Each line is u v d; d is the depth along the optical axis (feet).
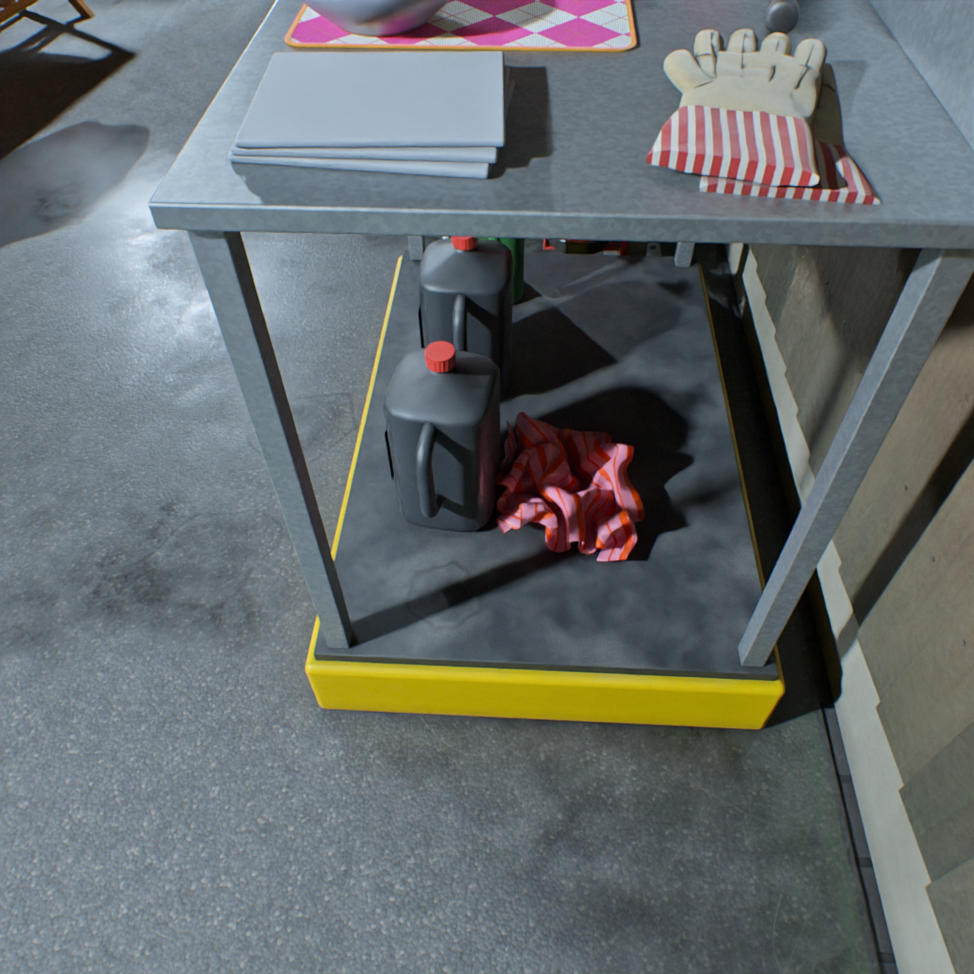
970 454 2.698
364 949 3.211
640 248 6.120
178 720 3.849
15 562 4.462
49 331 5.798
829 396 3.972
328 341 5.705
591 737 3.782
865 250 3.562
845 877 3.375
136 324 5.845
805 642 4.105
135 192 7.065
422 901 3.324
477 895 3.338
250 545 4.529
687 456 4.292
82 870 3.411
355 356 5.596
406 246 6.486
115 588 4.345
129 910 3.309
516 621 3.633
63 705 3.903
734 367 5.497
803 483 4.427
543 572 3.808
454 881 3.374
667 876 3.382
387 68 2.158
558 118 2.109
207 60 8.917
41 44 9.239
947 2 2.129
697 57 2.185
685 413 4.507
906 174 1.909
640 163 1.951
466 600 3.708
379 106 2.009
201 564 4.446
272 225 1.869
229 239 1.976
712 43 2.229
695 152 1.820
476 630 3.604
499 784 3.639
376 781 3.652
